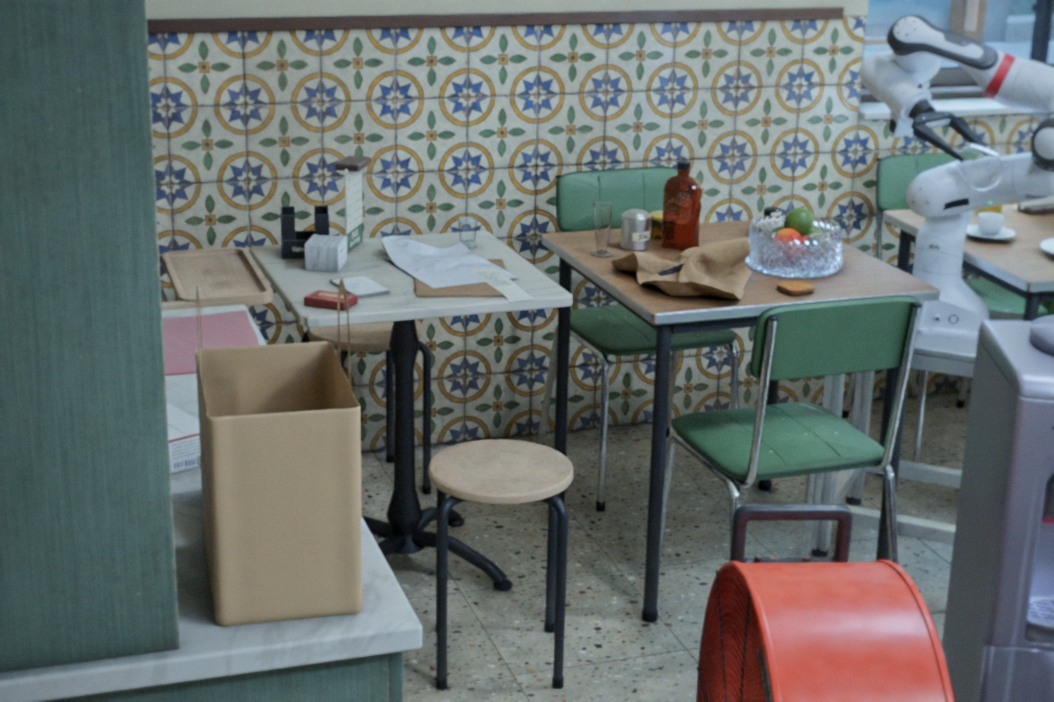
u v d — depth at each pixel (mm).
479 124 4394
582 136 4499
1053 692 2727
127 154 1509
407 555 3959
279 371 1895
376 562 1889
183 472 2131
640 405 4825
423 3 4243
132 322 1561
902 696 2037
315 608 1752
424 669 3436
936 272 3815
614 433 4766
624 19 4418
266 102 4194
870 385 4188
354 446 1703
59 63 1465
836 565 2287
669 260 3784
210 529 1764
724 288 3518
